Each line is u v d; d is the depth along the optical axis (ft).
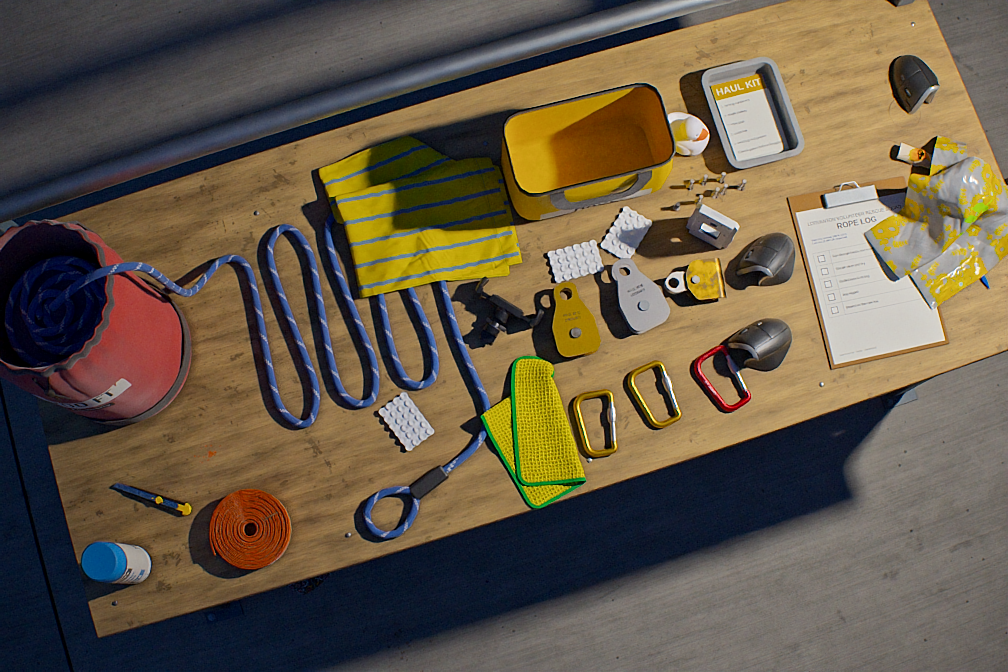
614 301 7.342
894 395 9.975
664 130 7.144
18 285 6.137
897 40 7.694
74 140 10.531
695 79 7.630
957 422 10.025
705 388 7.236
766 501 9.898
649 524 9.863
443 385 7.240
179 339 7.035
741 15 7.722
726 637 9.676
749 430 7.185
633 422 7.196
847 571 9.779
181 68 10.664
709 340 7.294
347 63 10.666
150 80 10.643
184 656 9.638
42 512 9.869
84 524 7.067
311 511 7.089
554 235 7.424
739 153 7.500
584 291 7.354
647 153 7.502
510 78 7.629
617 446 7.136
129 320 6.033
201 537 7.056
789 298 7.346
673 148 6.954
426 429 7.172
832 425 10.023
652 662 9.638
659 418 7.200
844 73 7.644
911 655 9.634
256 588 6.997
